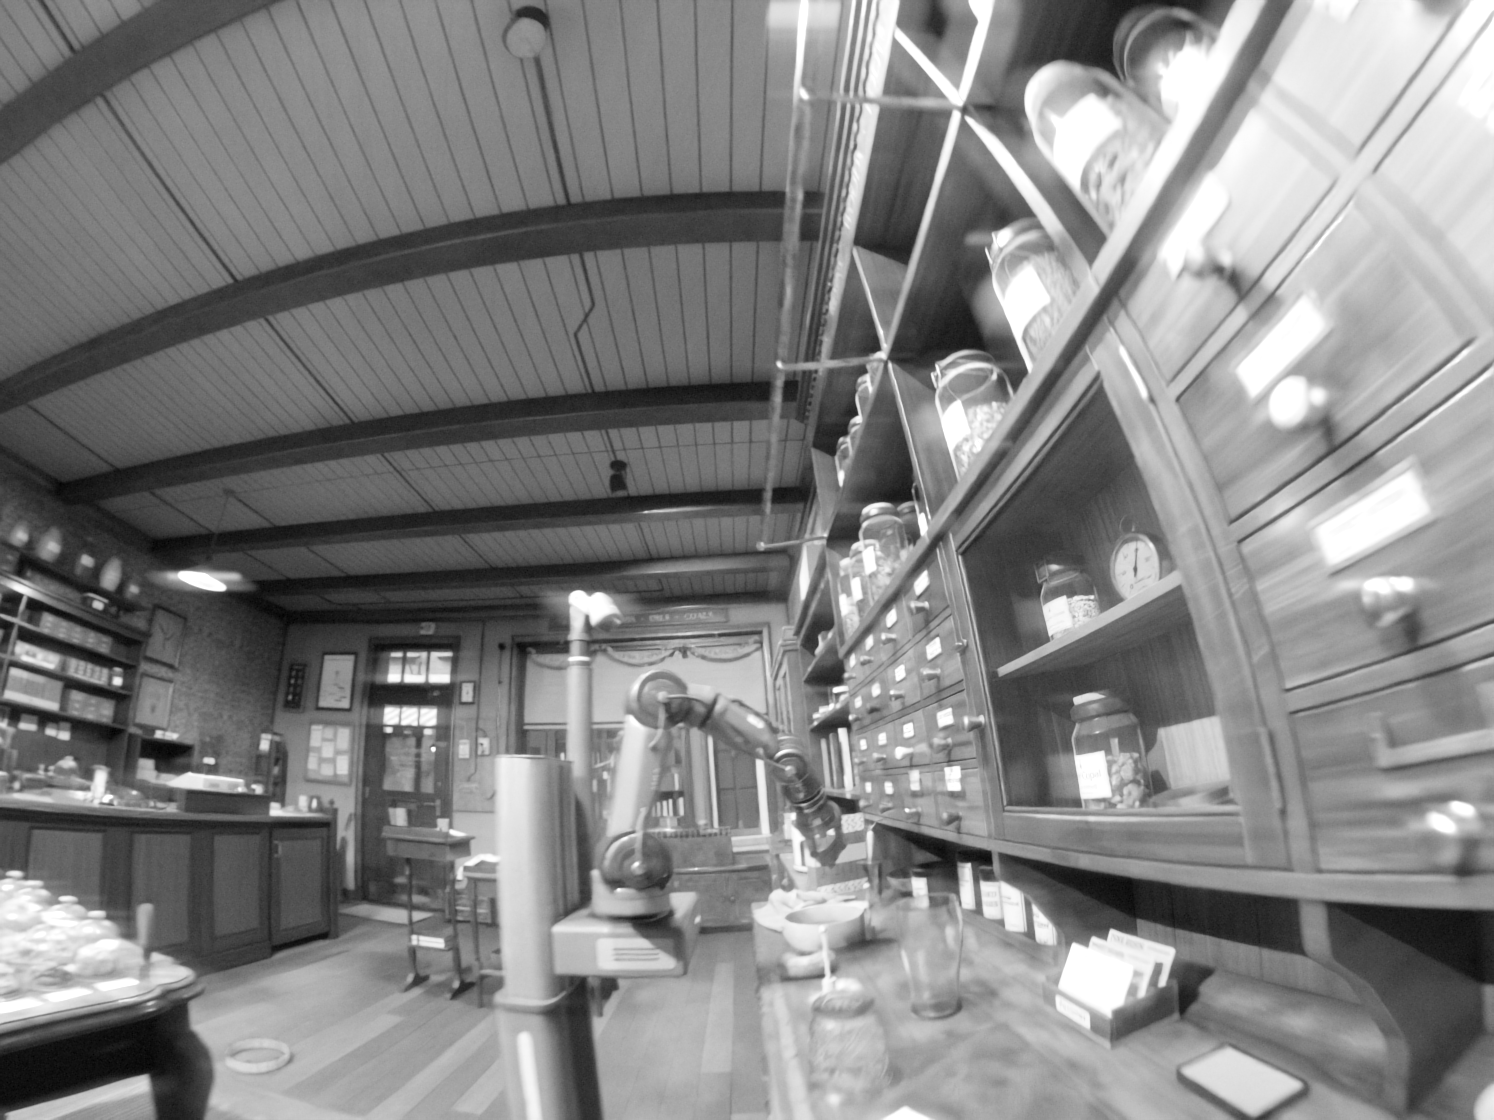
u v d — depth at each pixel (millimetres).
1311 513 218
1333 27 127
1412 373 148
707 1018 2107
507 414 2376
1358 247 161
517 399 2414
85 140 732
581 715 1012
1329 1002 258
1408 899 133
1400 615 151
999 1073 361
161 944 1360
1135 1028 351
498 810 731
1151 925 540
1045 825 506
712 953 3152
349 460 2617
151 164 916
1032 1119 279
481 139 1276
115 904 1199
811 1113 348
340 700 4515
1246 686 266
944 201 651
